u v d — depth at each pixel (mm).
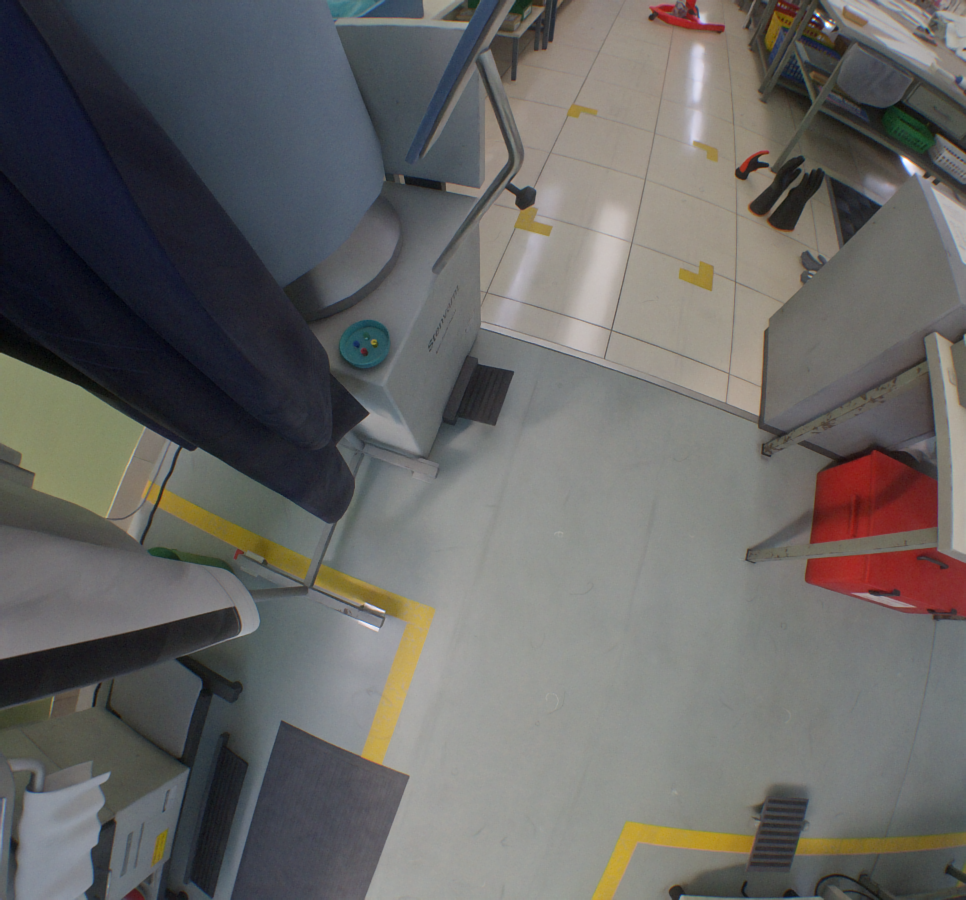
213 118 352
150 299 148
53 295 149
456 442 1324
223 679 1064
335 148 524
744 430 1347
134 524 1231
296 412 292
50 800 362
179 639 222
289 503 1264
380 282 781
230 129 376
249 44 315
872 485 1002
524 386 1379
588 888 933
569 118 1827
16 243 118
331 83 451
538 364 1402
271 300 300
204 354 195
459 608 1186
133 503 1227
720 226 1623
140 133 143
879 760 1004
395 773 1042
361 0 665
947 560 928
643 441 1331
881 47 919
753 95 2048
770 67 1877
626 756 1062
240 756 1036
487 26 295
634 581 1209
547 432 1336
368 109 687
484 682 1128
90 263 131
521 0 1693
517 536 1246
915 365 748
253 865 921
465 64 342
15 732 617
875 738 1030
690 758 1053
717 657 1141
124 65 246
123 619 189
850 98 1351
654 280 1515
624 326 1451
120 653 165
